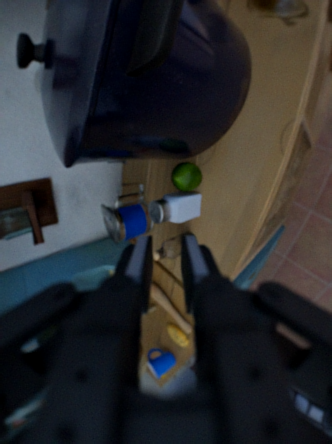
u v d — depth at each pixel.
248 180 0.238
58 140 0.152
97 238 0.584
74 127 0.118
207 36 0.105
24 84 0.224
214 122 0.197
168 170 0.358
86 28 0.063
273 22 0.123
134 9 0.063
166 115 0.151
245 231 0.265
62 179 0.401
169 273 0.481
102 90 0.096
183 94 0.137
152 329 0.714
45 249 0.452
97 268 0.469
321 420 0.654
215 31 0.107
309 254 0.873
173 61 0.105
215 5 0.100
